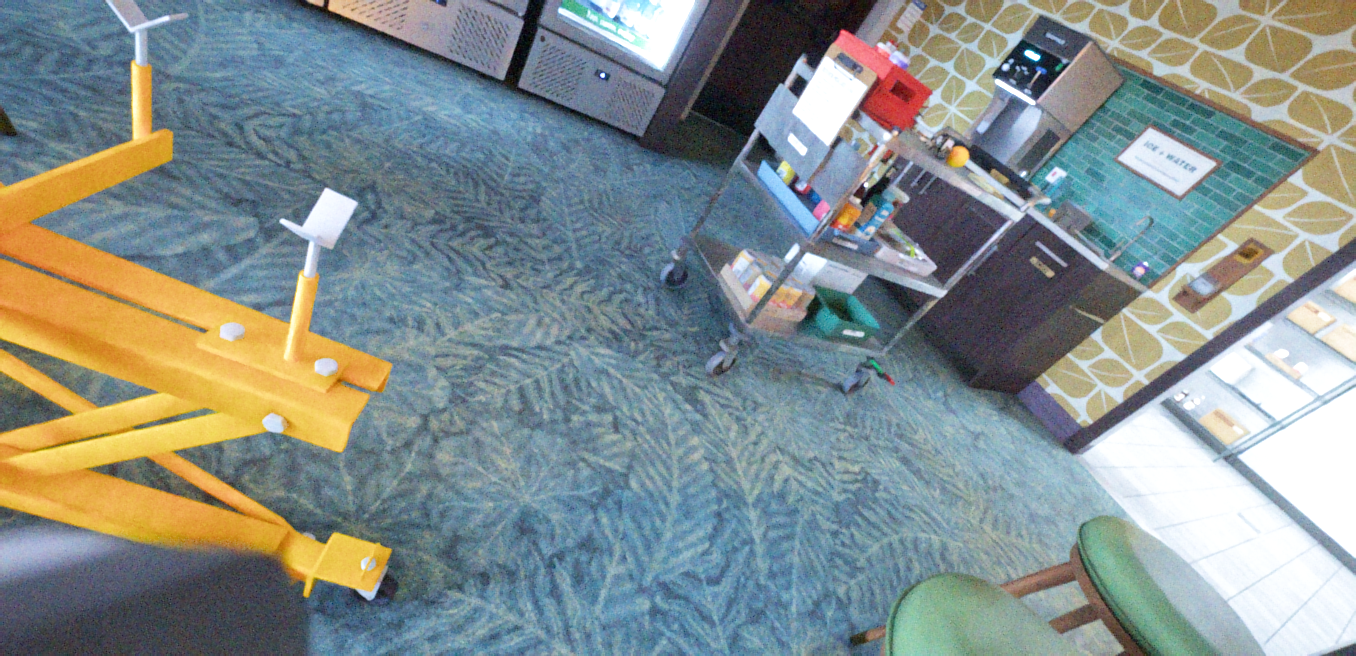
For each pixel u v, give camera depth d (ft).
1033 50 10.525
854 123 16.119
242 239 4.345
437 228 5.712
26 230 1.904
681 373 6.044
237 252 4.231
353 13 7.894
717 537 4.601
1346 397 16.050
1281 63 9.118
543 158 8.251
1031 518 7.804
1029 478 8.794
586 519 4.084
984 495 7.585
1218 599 3.255
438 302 4.939
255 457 3.244
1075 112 10.898
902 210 12.141
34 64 4.563
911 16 14.321
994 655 1.886
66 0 5.352
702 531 4.566
